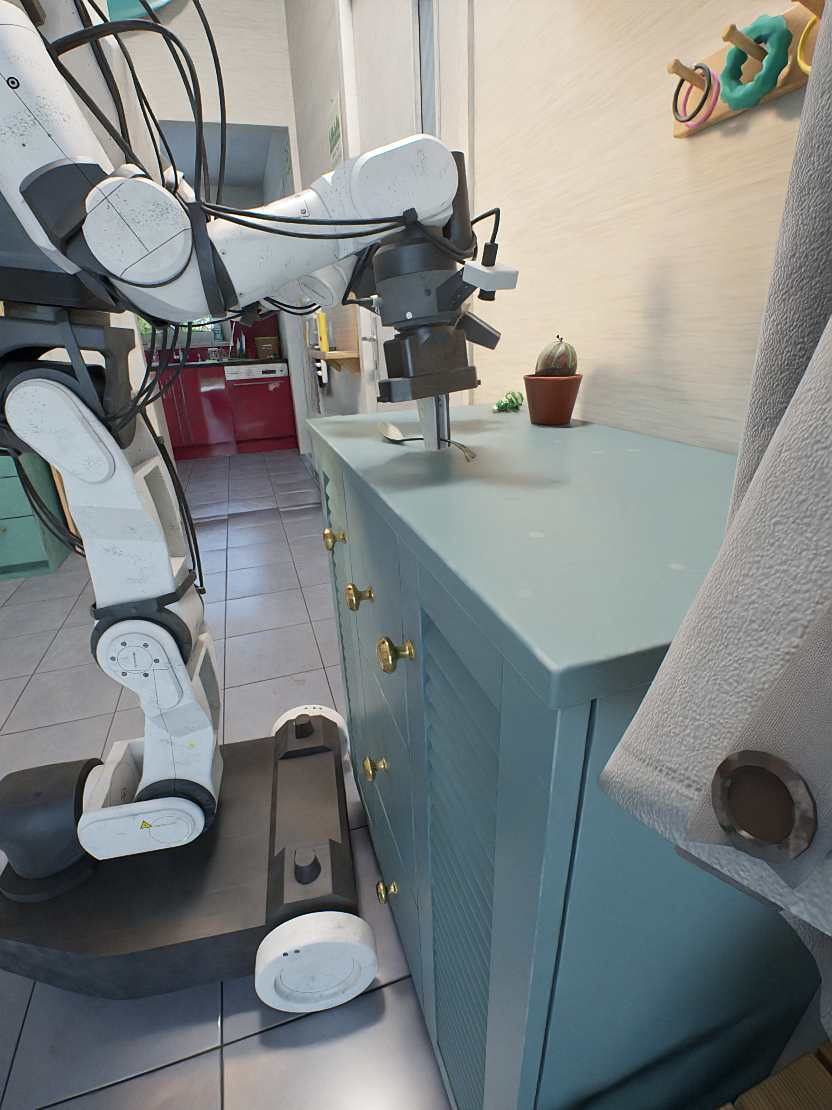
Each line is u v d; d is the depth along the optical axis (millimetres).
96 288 455
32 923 830
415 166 452
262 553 2764
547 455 563
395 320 520
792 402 129
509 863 320
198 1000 867
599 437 648
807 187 158
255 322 5336
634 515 372
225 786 1095
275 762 1136
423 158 453
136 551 727
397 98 1360
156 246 390
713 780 115
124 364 685
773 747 108
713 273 533
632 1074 442
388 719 651
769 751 109
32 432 612
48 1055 793
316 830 963
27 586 2485
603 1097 441
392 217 444
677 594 259
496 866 345
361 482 515
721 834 115
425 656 448
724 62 464
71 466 635
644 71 567
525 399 937
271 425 5202
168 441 3608
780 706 109
